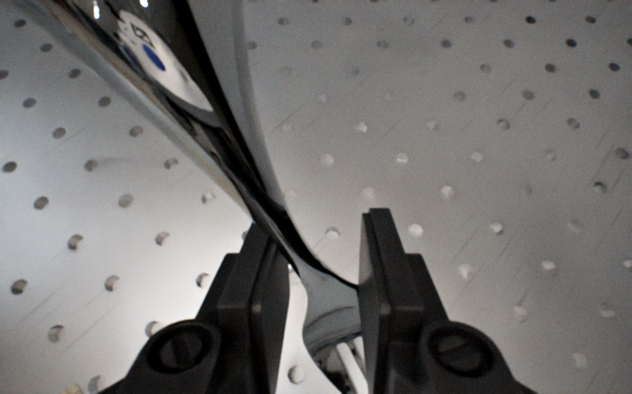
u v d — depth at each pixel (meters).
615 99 0.359
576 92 0.361
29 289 0.271
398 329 0.058
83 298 0.270
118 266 0.280
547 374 0.258
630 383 0.257
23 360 0.252
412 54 0.375
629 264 0.300
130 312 0.267
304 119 0.339
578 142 0.338
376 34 0.385
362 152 0.327
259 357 0.064
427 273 0.077
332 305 0.103
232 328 0.059
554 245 0.297
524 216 0.306
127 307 0.268
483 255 0.292
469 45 0.382
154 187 0.307
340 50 0.374
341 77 0.360
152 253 0.285
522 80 0.365
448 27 0.392
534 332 0.269
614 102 0.358
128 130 0.329
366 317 0.079
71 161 0.315
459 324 0.056
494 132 0.339
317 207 0.304
